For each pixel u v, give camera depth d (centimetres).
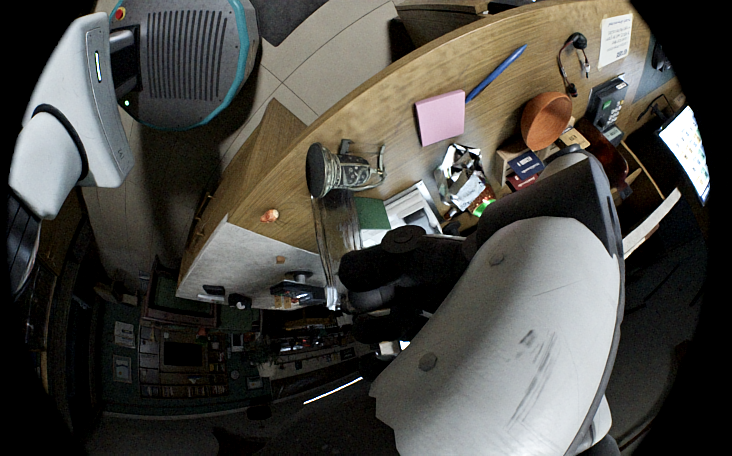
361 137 25.8
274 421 277.0
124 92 23.5
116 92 20.1
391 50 64.9
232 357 387.3
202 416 231.7
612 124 19.7
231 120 77.3
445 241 6.4
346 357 733.7
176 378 240.3
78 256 61.8
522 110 23.1
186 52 30.1
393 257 7.3
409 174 34.4
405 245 7.2
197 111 48.4
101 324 147.6
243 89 66.4
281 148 63.8
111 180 15.6
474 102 22.2
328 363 644.4
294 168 28.1
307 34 53.5
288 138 70.9
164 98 38.3
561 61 13.5
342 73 72.2
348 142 24.0
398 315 10.0
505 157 29.9
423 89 20.3
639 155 25.9
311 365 580.3
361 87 20.7
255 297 88.5
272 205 34.2
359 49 63.2
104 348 131.5
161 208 107.6
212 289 64.0
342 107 21.3
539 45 12.5
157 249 149.2
